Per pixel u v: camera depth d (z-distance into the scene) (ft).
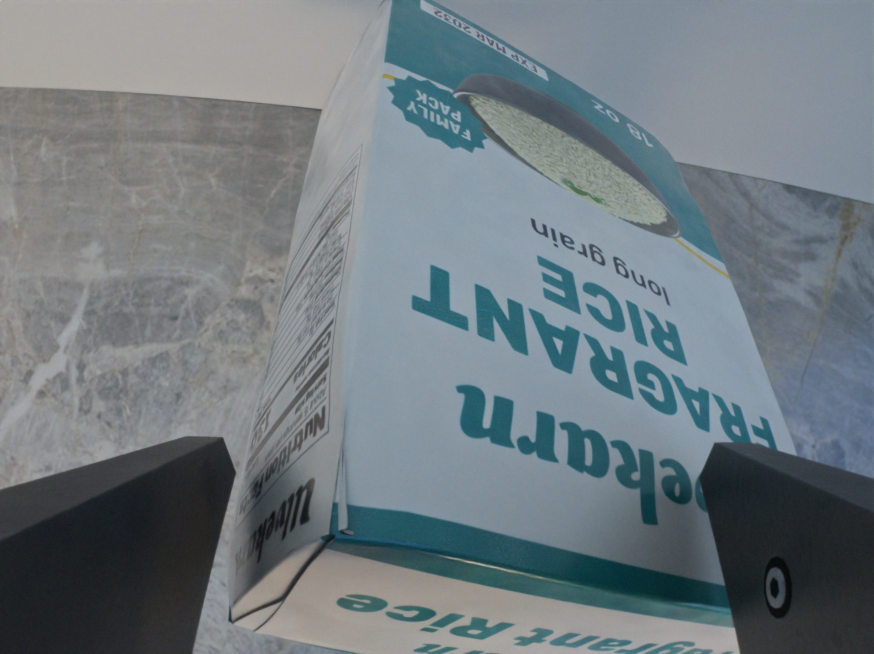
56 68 1.362
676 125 1.190
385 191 0.397
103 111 1.444
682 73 1.027
